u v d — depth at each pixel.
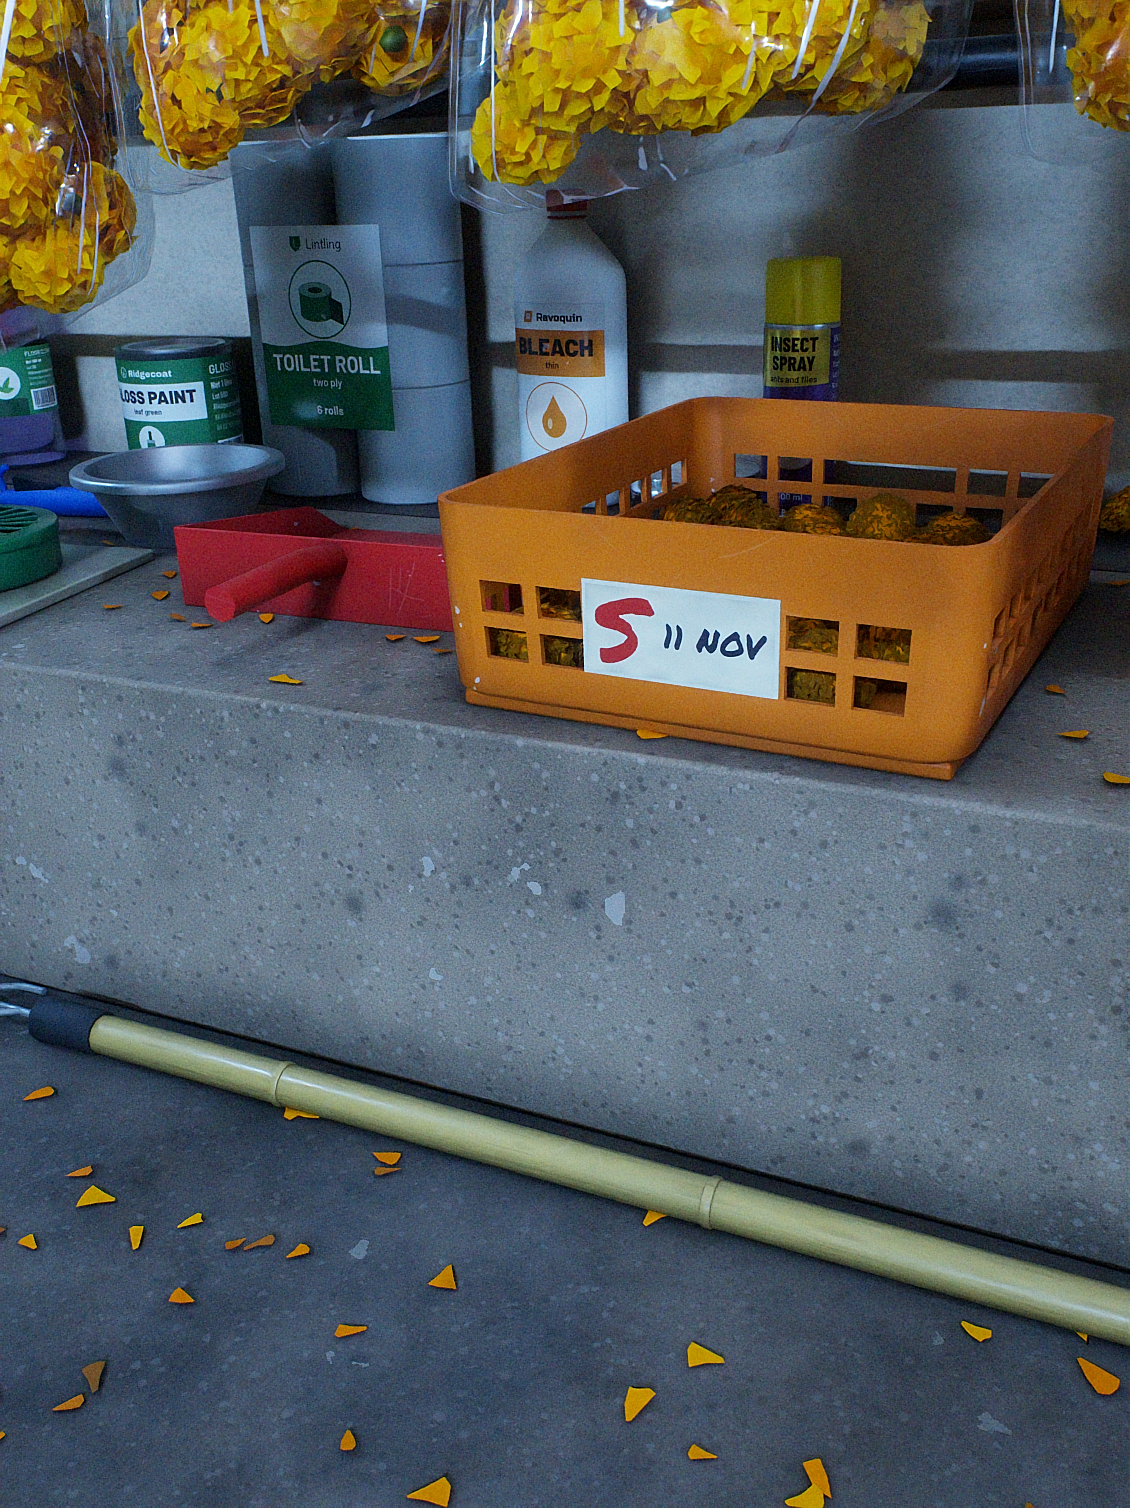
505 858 0.767
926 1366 0.650
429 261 1.171
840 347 1.164
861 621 0.645
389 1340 0.675
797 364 1.068
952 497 0.958
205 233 1.381
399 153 1.133
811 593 0.651
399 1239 0.739
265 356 1.246
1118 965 0.641
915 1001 0.692
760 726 0.692
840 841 0.677
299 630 0.918
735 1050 0.749
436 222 1.165
